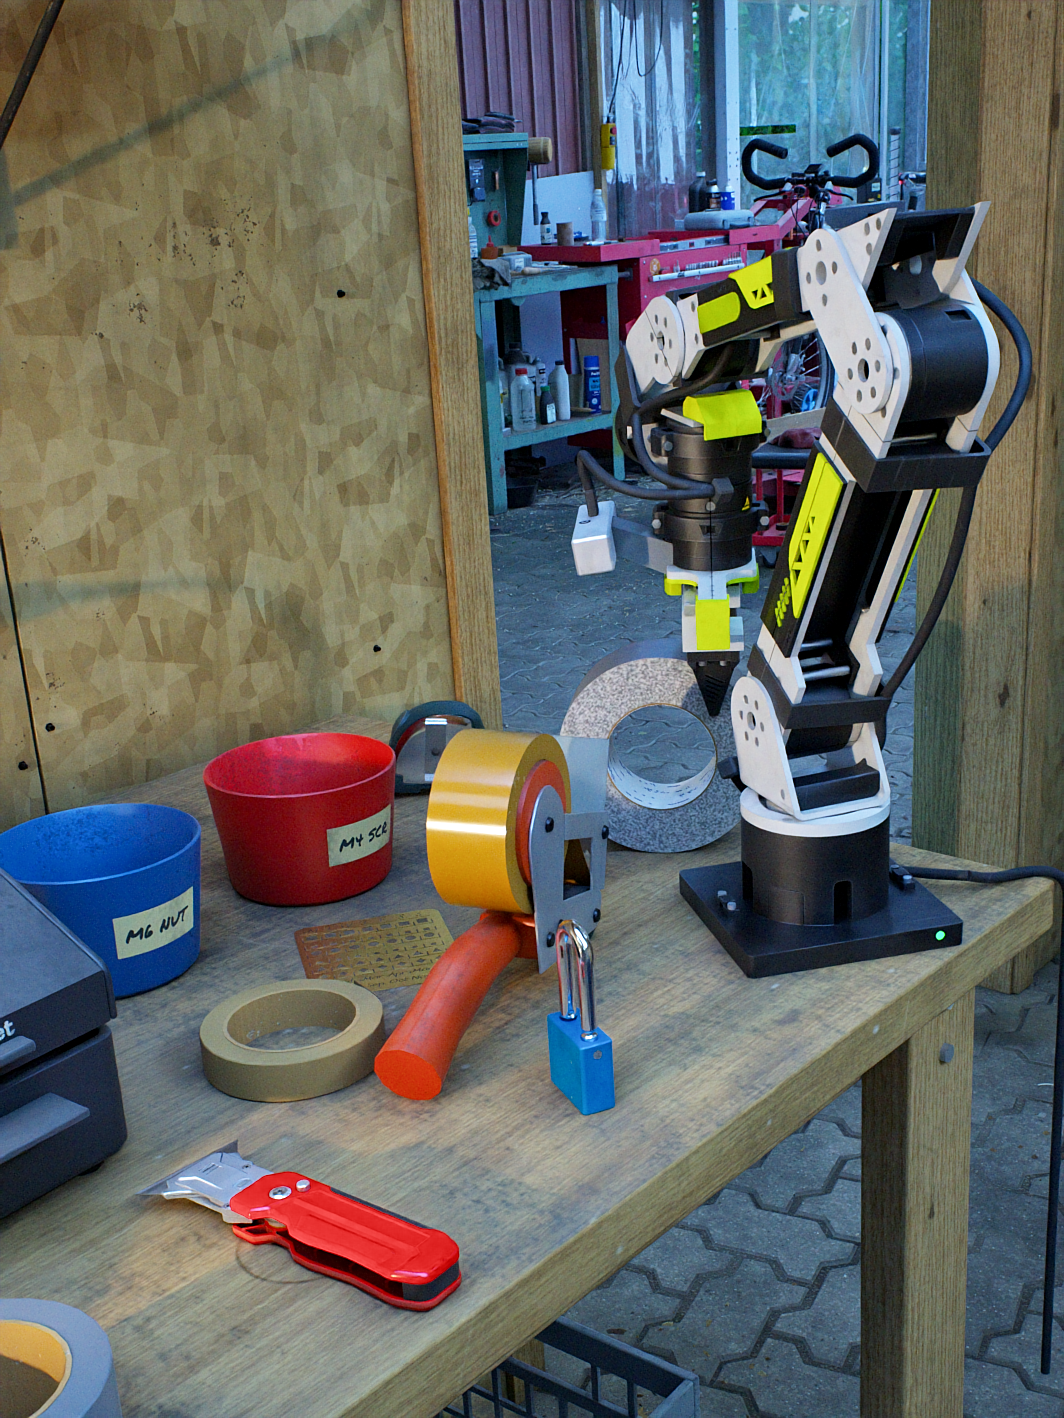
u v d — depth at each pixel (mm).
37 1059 854
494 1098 937
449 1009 948
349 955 1111
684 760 4062
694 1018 1012
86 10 1284
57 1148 853
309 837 1161
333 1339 755
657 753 4117
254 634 1512
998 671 2732
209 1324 769
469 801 977
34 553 1333
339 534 1566
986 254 2544
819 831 1064
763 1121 933
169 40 1341
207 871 1256
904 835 3570
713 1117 909
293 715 1564
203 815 1363
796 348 6401
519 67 7386
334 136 1479
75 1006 847
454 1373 766
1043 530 2639
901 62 11282
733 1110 915
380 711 1647
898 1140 1174
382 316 1557
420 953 1111
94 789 1415
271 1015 1017
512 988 1059
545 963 1032
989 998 2891
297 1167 883
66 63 1279
